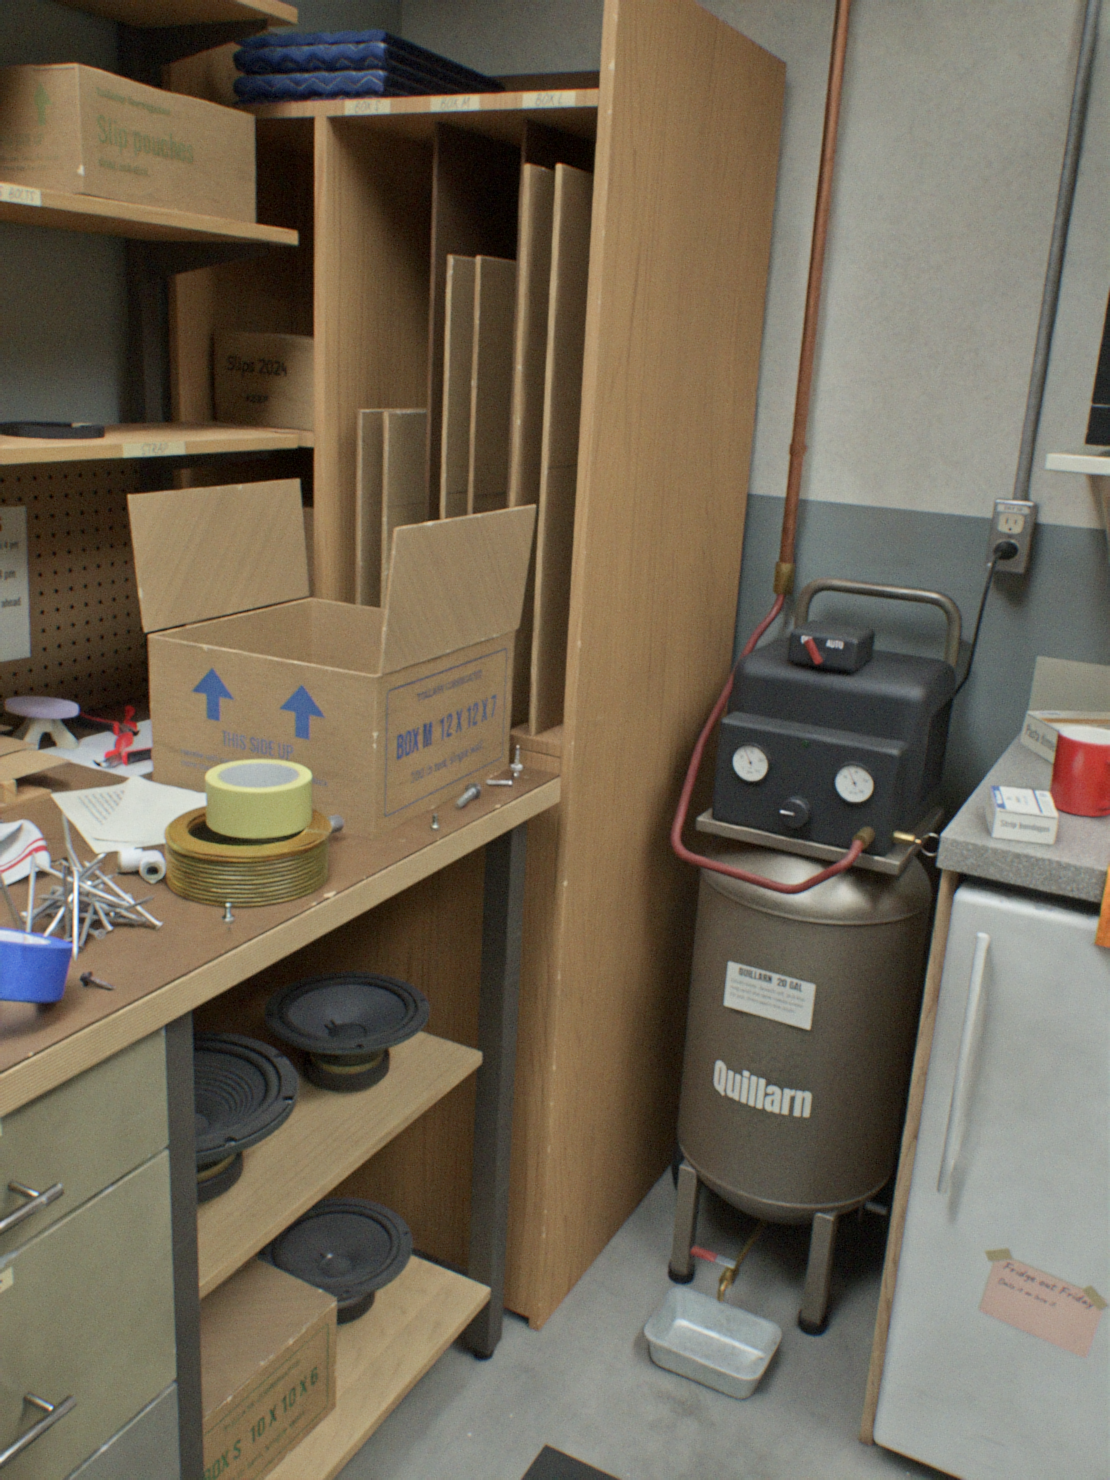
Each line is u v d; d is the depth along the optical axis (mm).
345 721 1426
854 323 2030
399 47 1736
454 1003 1922
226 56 1870
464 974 1901
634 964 2070
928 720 1813
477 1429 1805
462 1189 1997
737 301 1955
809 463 2113
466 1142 1972
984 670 2056
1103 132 1815
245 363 1903
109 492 1831
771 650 1945
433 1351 1753
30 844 1325
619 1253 2175
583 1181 2042
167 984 1107
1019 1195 1585
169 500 1544
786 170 2027
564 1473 1738
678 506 1896
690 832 2191
